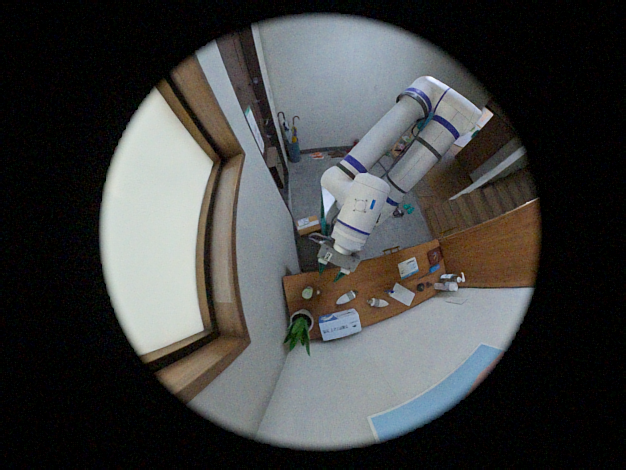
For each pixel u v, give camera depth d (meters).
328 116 1.407
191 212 0.247
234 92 0.254
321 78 0.850
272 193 0.804
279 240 0.805
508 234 0.204
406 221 1.706
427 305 0.530
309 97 1.087
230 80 0.203
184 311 0.158
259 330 0.299
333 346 0.448
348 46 0.451
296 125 1.477
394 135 0.308
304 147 1.919
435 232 1.628
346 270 0.355
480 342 0.115
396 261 0.659
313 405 0.146
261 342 0.280
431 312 0.444
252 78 0.521
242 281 0.304
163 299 0.118
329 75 0.817
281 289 0.626
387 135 0.310
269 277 0.509
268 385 0.192
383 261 0.659
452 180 2.077
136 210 0.086
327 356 0.380
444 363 0.145
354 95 1.093
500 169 0.571
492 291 0.256
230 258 0.266
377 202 0.270
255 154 0.531
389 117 0.284
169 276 0.150
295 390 0.204
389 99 1.102
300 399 0.168
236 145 0.332
